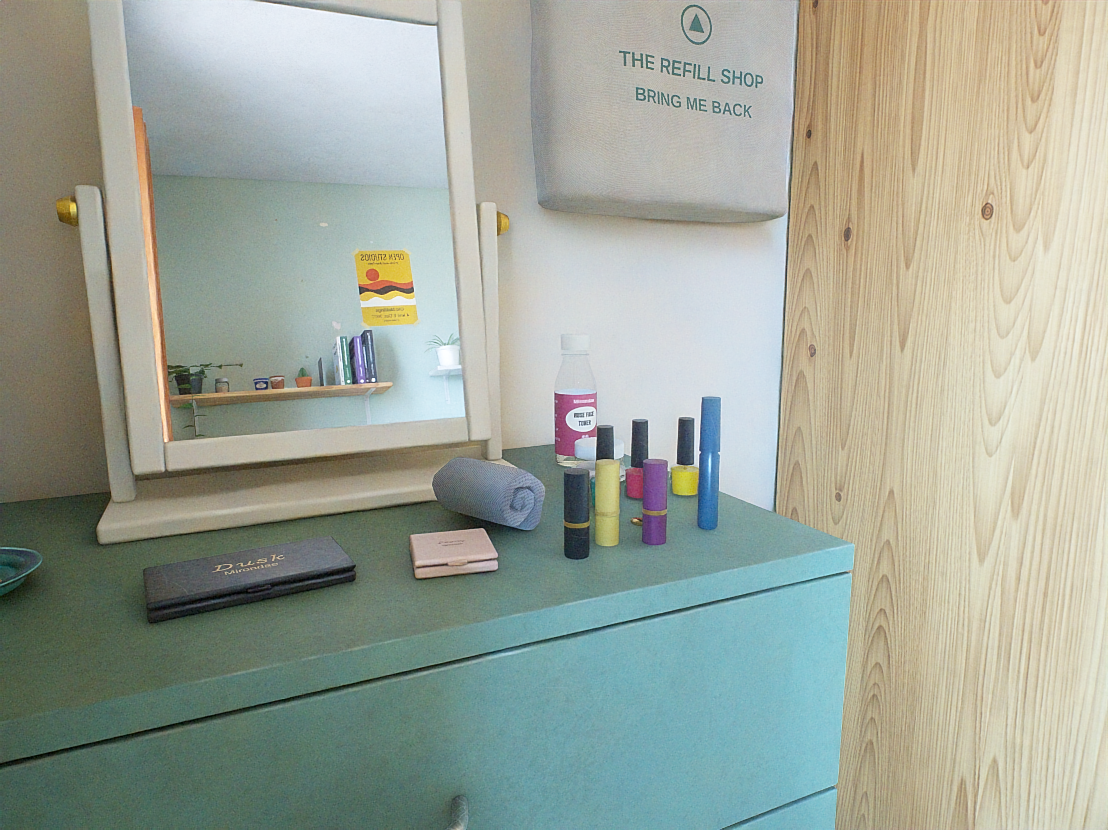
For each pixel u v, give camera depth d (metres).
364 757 0.424
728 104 0.868
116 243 0.605
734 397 1.099
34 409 0.730
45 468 0.742
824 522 1.043
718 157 0.865
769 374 1.120
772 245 1.084
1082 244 0.705
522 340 0.939
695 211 0.896
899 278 0.896
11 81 0.682
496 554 0.521
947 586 0.870
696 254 1.030
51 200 0.709
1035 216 0.742
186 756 0.382
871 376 0.946
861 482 0.976
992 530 0.812
